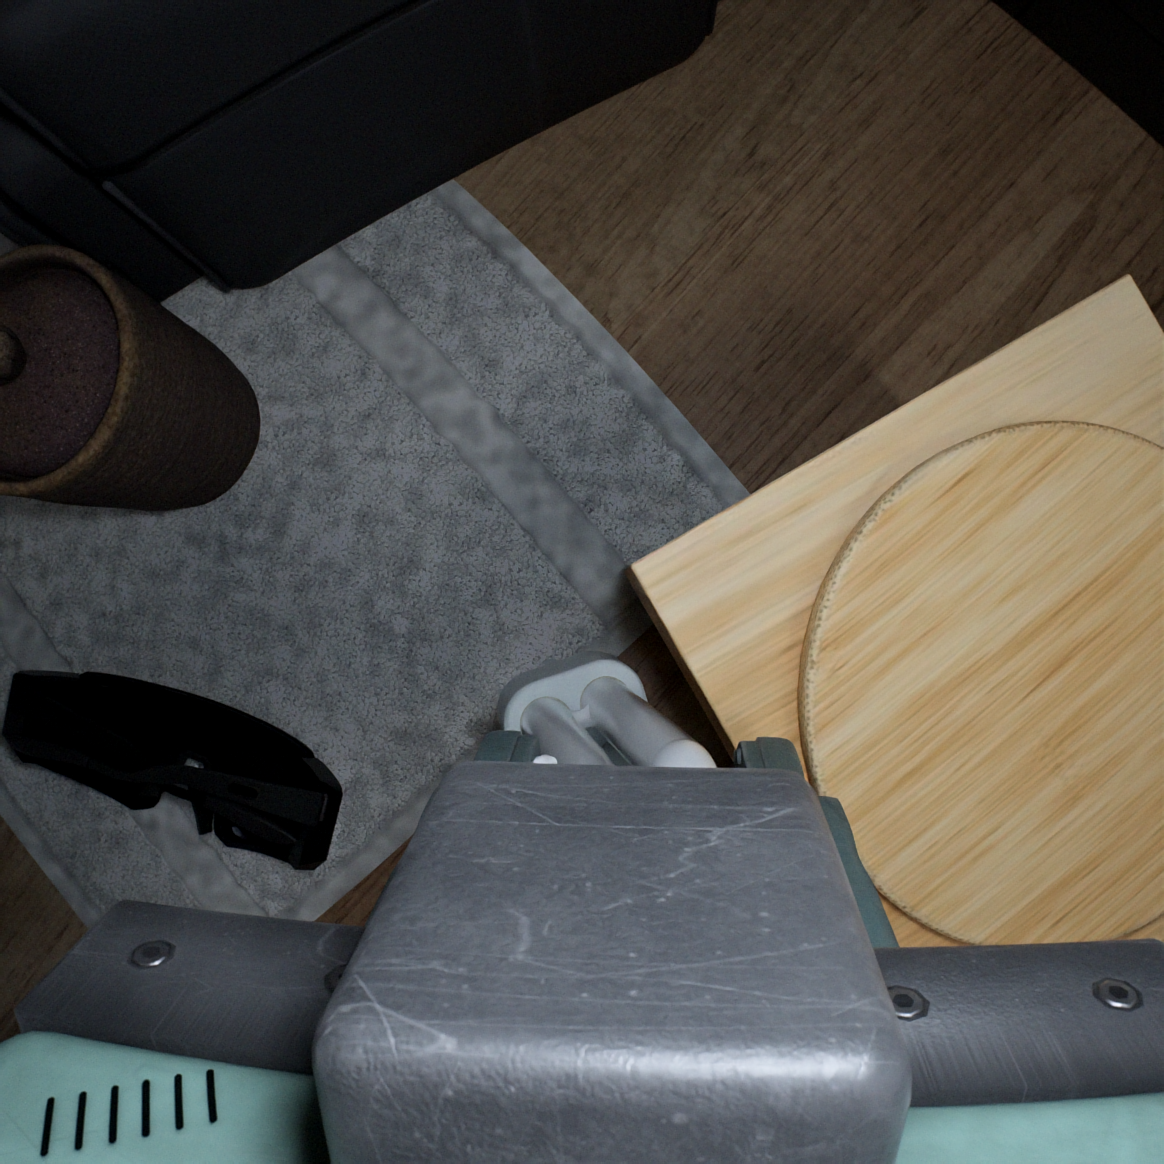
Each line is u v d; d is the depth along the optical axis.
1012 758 0.164
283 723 0.344
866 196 0.332
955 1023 0.068
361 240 0.344
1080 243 0.325
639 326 0.339
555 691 0.204
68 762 0.301
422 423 0.341
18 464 0.244
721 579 0.175
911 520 0.164
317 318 0.345
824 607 0.166
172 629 0.349
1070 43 1.036
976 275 0.329
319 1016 0.071
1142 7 1.027
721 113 0.337
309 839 0.304
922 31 0.331
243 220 0.285
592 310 0.341
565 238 0.342
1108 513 0.162
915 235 0.331
